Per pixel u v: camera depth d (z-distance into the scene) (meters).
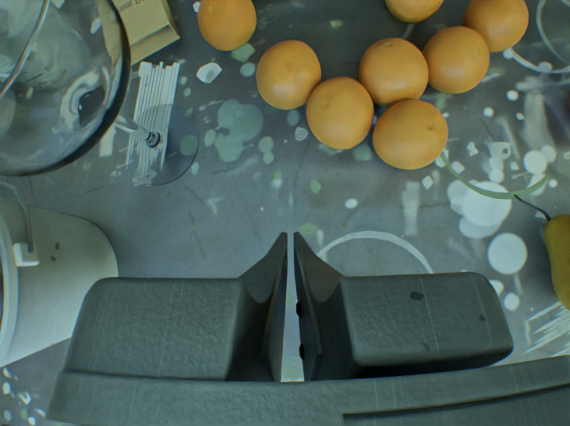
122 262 0.268
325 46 0.261
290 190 0.253
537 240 0.221
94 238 0.251
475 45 0.194
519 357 0.214
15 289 0.157
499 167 0.230
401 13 0.228
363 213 0.243
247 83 0.267
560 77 0.229
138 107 0.281
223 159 0.263
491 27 0.202
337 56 0.258
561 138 0.225
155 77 0.281
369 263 0.238
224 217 0.258
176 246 0.262
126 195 0.274
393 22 0.254
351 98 0.203
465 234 0.230
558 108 0.227
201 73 0.274
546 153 0.226
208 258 0.257
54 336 0.203
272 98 0.225
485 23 0.203
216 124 0.268
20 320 0.163
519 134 0.231
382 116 0.211
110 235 0.272
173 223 0.264
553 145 0.226
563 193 0.221
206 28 0.233
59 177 0.288
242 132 0.263
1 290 0.157
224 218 0.258
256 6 0.274
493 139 0.233
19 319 0.162
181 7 0.287
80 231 0.239
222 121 0.266
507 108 0.234
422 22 0.251
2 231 0.159
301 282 0.096
